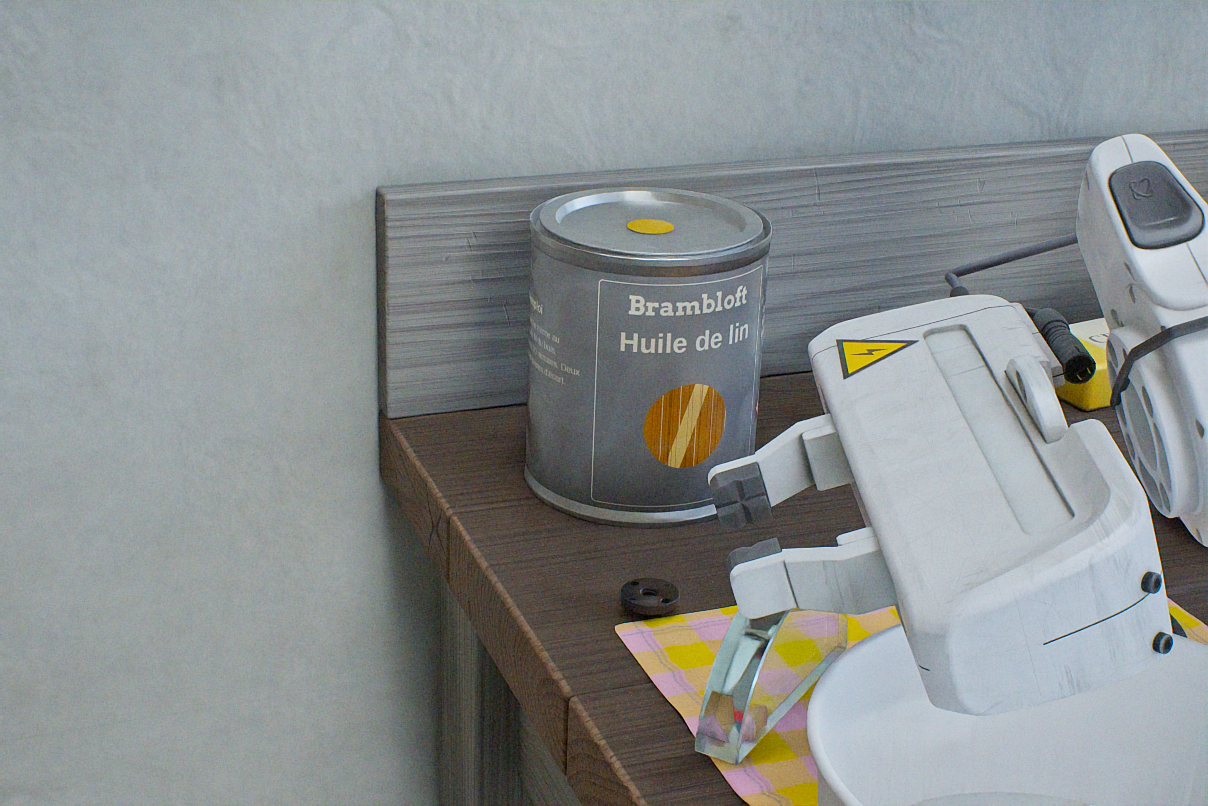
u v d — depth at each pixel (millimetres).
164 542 955
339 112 902
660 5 941
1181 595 807
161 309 908
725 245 816
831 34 982
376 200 923
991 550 523
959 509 546
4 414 900
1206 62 1075
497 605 794
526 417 962
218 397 936
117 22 849
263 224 910
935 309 663
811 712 564
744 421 857
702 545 835
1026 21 1021
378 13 891
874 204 1007
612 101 952
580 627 763
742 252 814
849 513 871
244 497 962
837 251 1010
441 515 868
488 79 923
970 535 532
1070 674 513
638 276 802
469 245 932
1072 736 639
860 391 626
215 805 1026
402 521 1000
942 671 510
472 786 988
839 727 598
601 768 685
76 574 945
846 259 1014
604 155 961
